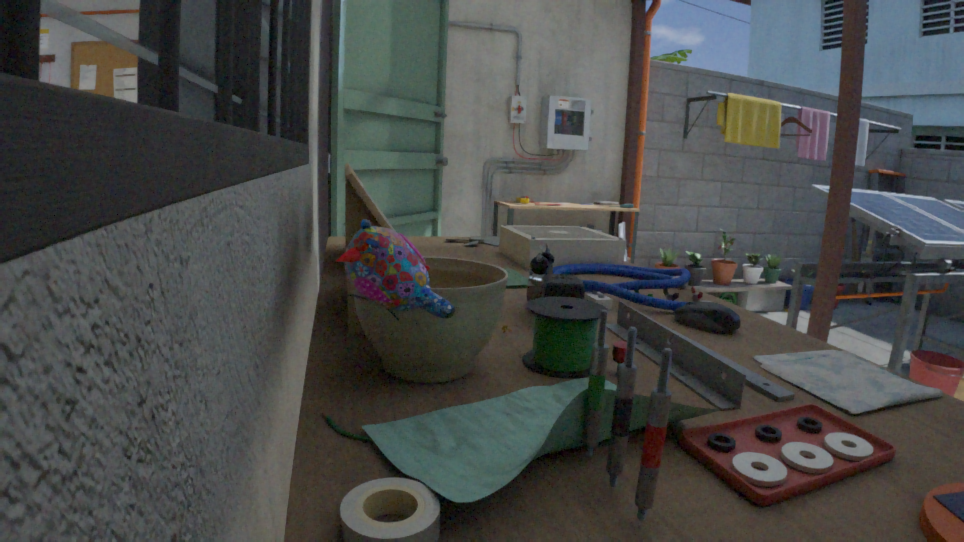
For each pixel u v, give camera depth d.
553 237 1.134
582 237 1.153
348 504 0.303
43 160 0.105
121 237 0.155
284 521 0.515
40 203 0.105
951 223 2.204
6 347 0.091
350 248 0.410
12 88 0.090
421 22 2.843
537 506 0.341
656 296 0.924
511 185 3.545
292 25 0.758
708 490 0.361
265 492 0.415
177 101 0.218
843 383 0.544
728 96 3.488
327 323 0.694
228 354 0.312
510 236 1.203
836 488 0.357
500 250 1.280
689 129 3.824
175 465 0.198
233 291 0.333
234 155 0.334
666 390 0.303
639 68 3.508
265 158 0.473
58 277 0.114
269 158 0.499
